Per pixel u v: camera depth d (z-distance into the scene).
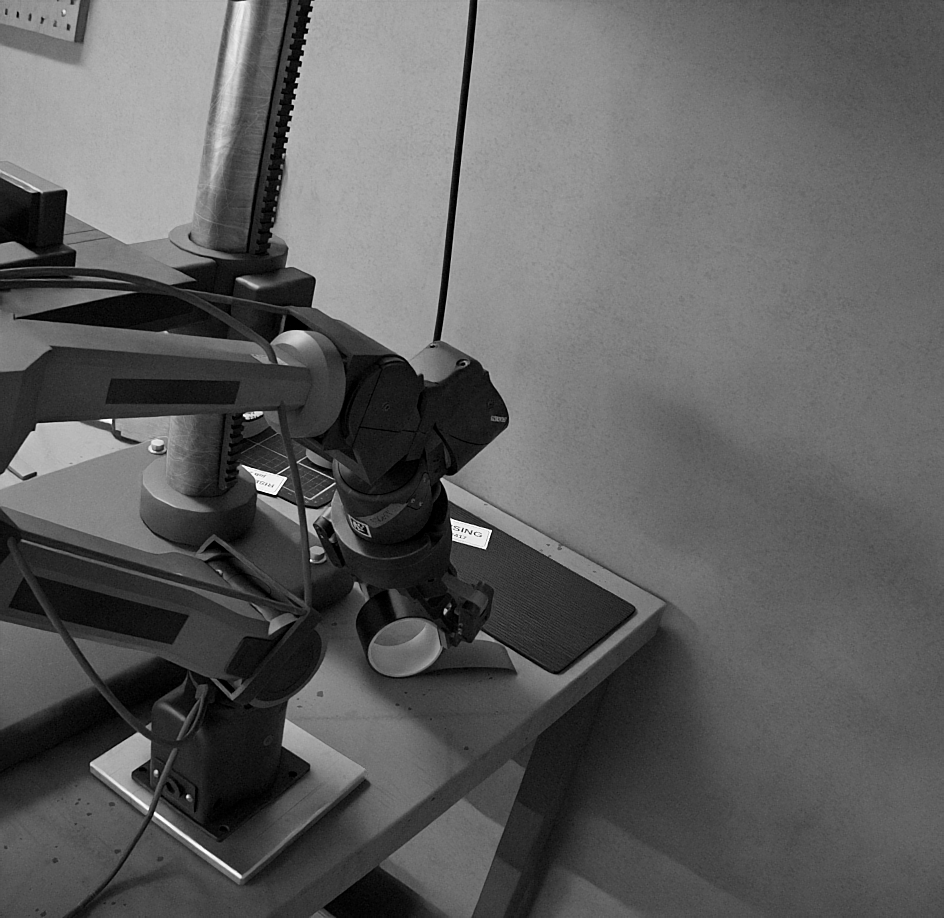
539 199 0.951
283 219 1.147
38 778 0.611
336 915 1.368
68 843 0.572
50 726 0.624
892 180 0.758
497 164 0.967
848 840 0.927
